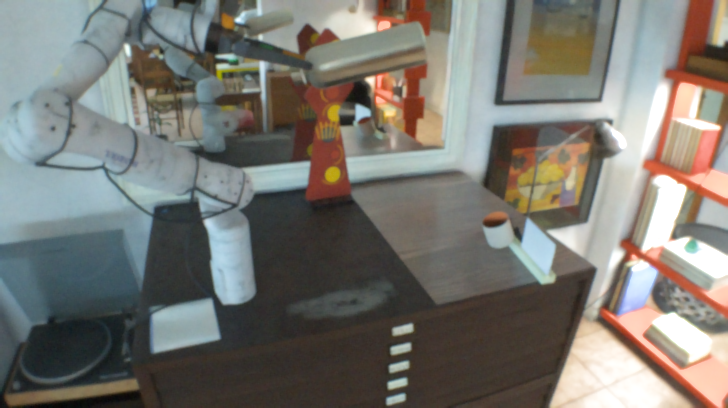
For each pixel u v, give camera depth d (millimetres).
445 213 1503
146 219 1541
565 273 1180
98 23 702
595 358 2150
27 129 534
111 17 717
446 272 1184
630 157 2057
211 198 855
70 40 1227
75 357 1271
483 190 1686
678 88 1855
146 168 717
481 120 1823
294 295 1085
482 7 1616
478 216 1487
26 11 1148
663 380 1979
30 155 569
